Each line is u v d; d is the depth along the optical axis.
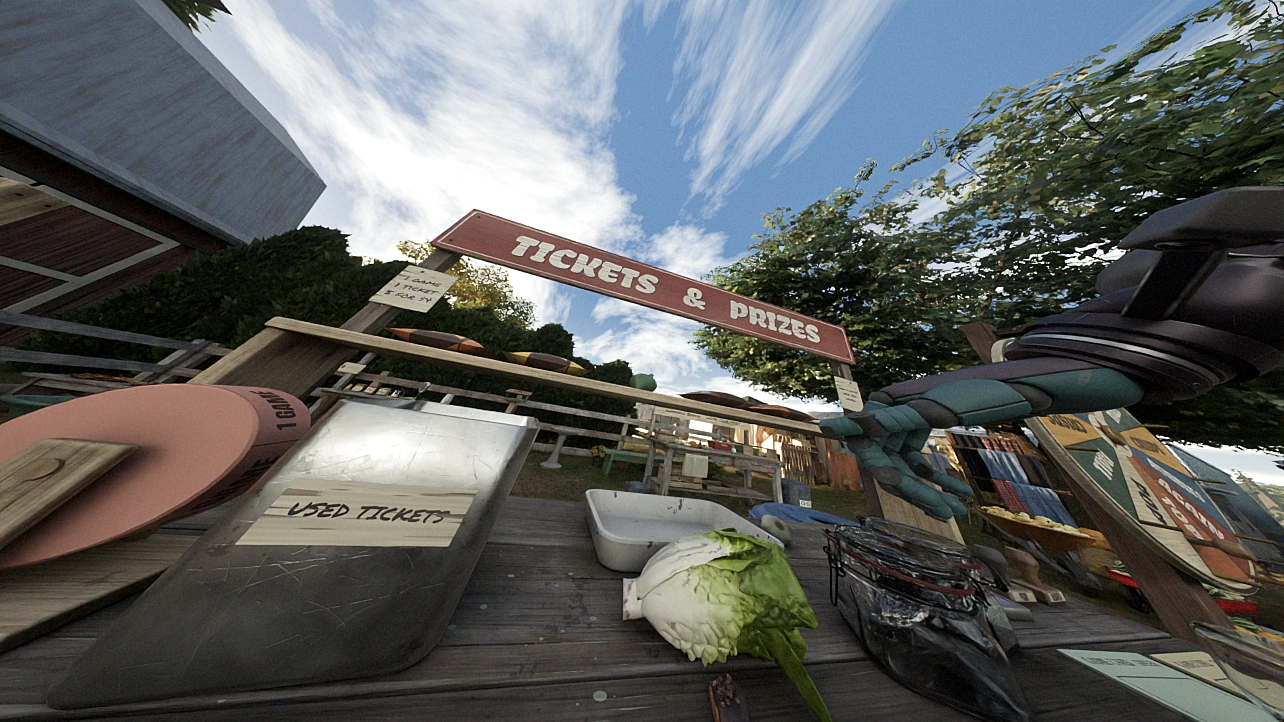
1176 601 0.478
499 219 0.638
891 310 4.552
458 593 0.160
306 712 0.114
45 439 0.147
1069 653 0.247
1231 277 0.113
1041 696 0.193
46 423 0.159
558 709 0.132
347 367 3.885
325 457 0.161
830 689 0.169
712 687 0.148
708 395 0.451
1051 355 0.142
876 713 0.159
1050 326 0.150
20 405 1.100
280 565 0.136
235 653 0.120
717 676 0.165
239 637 0.122
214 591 0.125
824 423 0.172
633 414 6.120
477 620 0.175
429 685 0.134
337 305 5.048
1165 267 0.107
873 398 0.179
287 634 0.127
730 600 0.181
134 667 0.110
